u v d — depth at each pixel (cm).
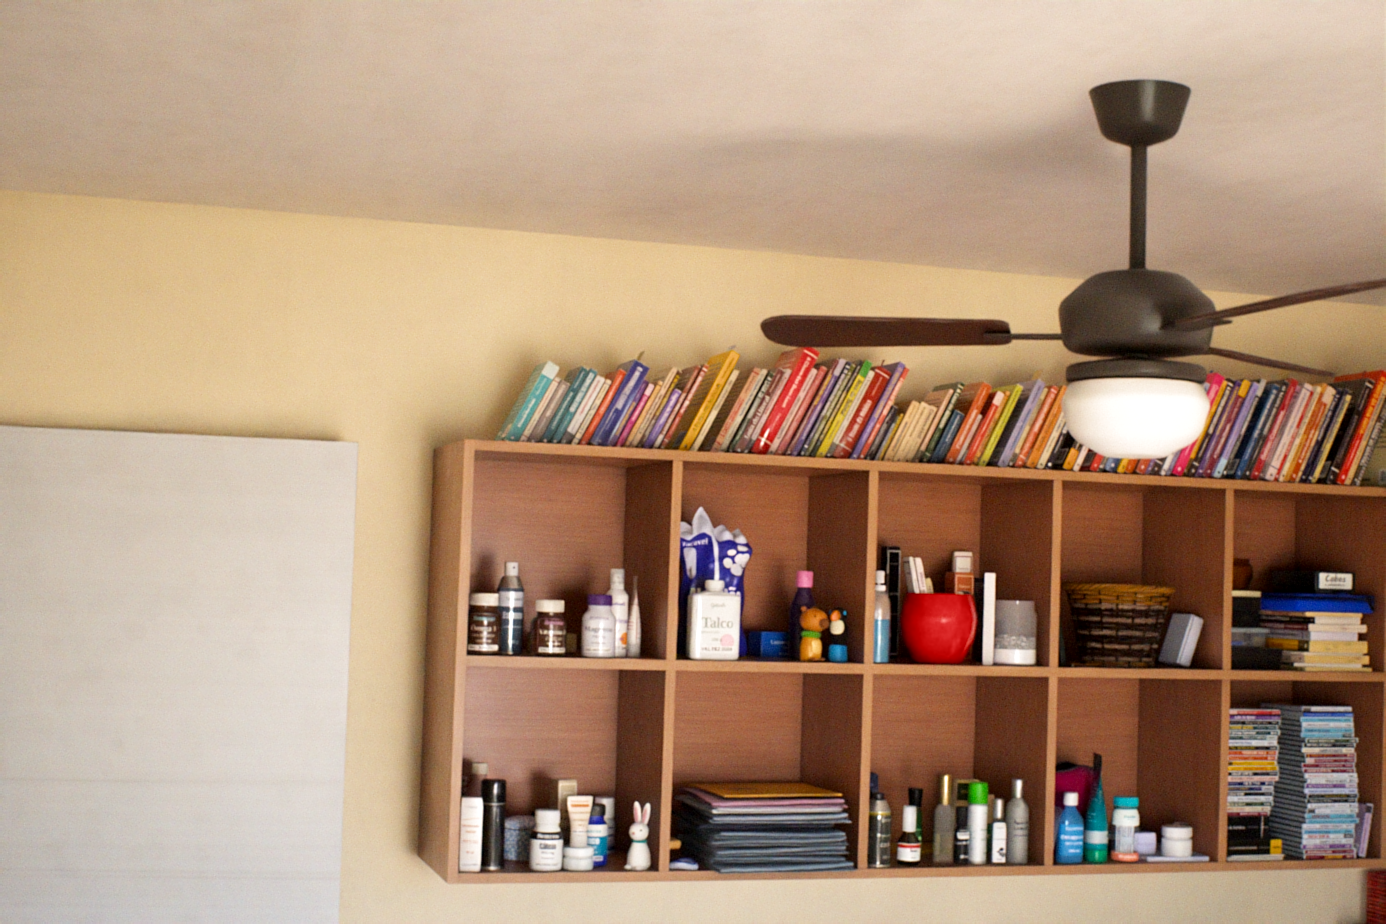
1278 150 290.6
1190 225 353.4
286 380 369.8
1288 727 398.7
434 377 378.1
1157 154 296.6
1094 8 222.7
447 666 350.6
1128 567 419.4
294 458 357.1
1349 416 403.7
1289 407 398.5
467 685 376.4
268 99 280.5
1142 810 414.3
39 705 345.4
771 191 336.2
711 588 360.1
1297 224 348.4
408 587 374.5
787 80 260.5
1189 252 381.7
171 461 352.5
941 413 384.3
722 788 371.2
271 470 356.2
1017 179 318.9
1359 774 404.8
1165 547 411.2
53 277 358.2
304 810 353.9
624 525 387.2
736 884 390.5
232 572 353.7
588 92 270.7
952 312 410.8
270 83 271.0
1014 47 240.3
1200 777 393.2
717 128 290.1
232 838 351.0
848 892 397.3
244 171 333.4
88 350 359.4
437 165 323.5
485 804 348.4
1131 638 385.8
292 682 354.8
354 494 359.0
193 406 364.5
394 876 370.8
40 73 268.7
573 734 382.0
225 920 349.9
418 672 374.2
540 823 348.6
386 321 375.9
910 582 377.6
